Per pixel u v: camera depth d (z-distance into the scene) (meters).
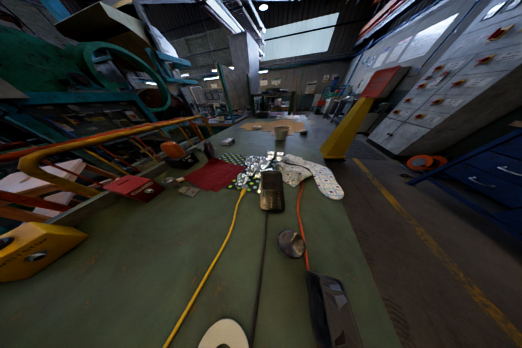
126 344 0.119
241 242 0.196
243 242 0.196
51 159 2.064
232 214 0.244
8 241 0.163
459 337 0.463
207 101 5.016
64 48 1.296
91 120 1.344
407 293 0.569
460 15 1.461
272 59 5.209
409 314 0.517
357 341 0.087
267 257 0.176
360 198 1.080
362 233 0.818
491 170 0.745
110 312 0.138
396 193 1.106
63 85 1.295
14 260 0.158
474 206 0.780
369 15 3.738
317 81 5.238
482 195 1.030
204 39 5.283
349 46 4.351
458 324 0.488
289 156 0.428
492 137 1.059
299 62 5.058
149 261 0.180
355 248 0.179
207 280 0.158
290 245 0.169
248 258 0.176
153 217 0.249
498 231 0.778
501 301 0.532
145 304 0.142
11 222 1.079
